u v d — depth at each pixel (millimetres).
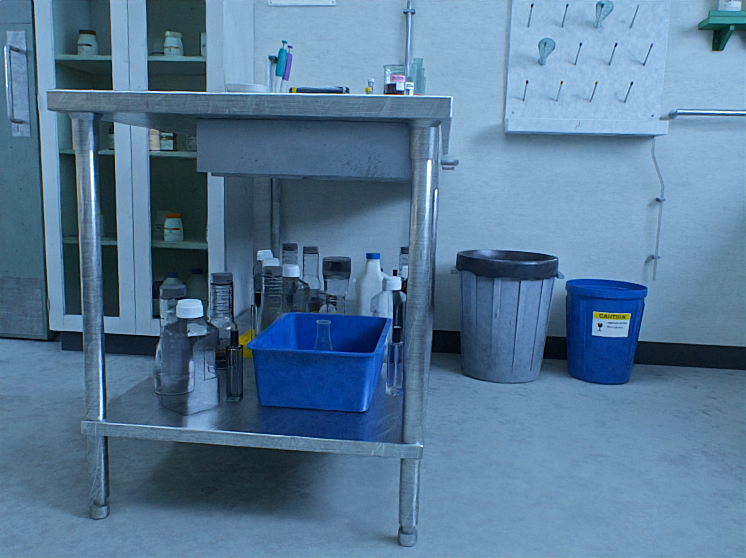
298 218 2781
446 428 1947
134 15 2355
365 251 2771
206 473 1607
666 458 1779
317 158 1266
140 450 1728
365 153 1255
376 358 1488
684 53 2520
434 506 1478
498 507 1482
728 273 2624
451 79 2628
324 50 2665
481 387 2346
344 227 2765
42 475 1570
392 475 1627
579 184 2635
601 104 2565
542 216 2670
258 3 2666
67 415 1958
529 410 2123
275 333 1636
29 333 2779
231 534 1338
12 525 1346
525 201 2668
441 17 2597
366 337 1774
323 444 1290
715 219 2598
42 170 2481
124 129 2422
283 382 1436
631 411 2143
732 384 2474
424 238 1214
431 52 2621
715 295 2642
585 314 2397
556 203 2656
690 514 1477
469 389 2319
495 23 2578
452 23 2596
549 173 2641
